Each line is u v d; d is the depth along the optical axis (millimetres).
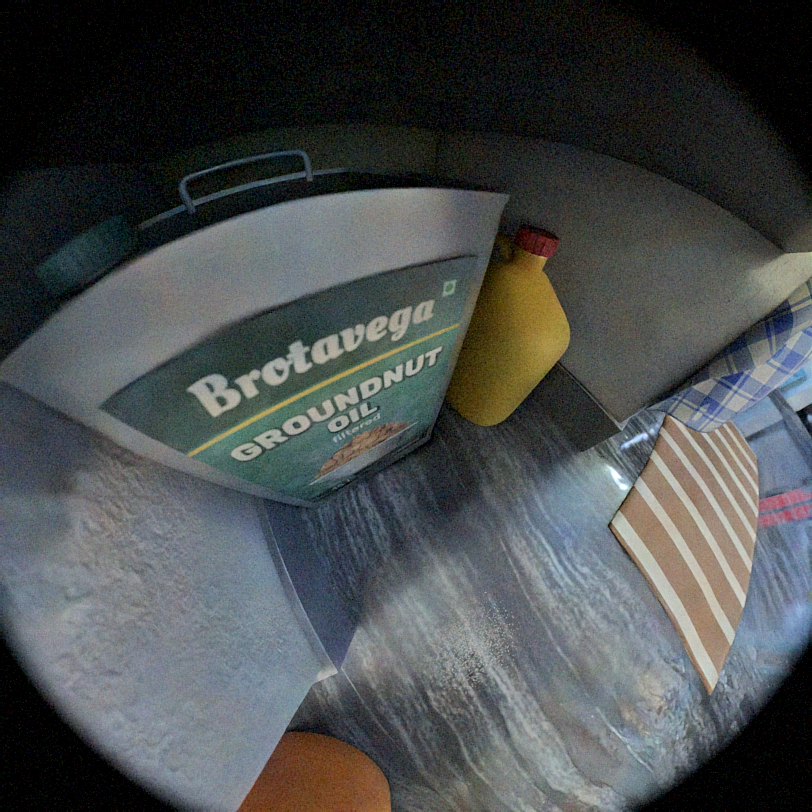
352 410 153
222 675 57
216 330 61
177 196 177
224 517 143
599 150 127
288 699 75
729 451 363
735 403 135
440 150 301
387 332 114
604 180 152
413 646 203
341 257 70
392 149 280
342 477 250
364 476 306
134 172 98
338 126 216
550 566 258
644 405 236
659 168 89
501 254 224
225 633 78
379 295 93
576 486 324
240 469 122
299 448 148
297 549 216
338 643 159
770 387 97
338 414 146
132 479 76
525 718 139
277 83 60
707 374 139
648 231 146
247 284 58
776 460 343
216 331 62
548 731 122
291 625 134
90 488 50
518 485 325
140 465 86
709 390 161
